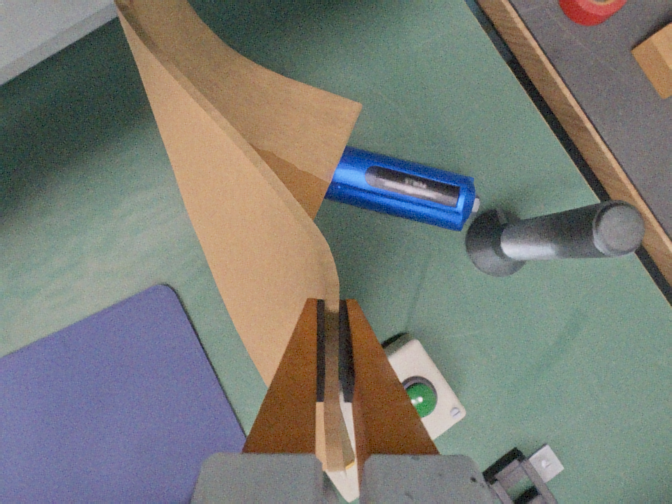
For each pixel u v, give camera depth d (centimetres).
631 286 34.0
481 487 5.6
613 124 39.9
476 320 32.9
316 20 32.9
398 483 5.6
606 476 33.2
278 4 32.7
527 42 40.4
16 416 29.6
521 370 33.0
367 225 32.5
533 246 25.7
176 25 25.0
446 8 33.8
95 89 31.3
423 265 32.7
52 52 30.5
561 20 40.0
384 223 32.6
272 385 7.7
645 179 39.9
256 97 28.7
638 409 33.6
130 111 31.5
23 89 30.9
